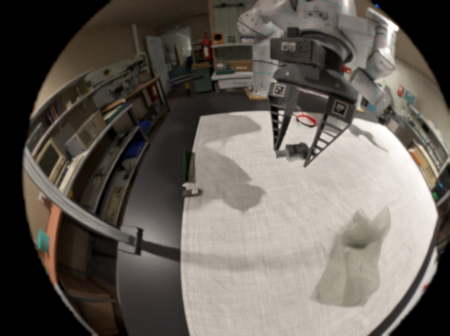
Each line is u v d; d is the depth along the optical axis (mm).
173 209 242
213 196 259
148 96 2195
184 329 95
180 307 125
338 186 260
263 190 264
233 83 1052
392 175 267
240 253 191
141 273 153
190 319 111
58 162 301
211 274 168
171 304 126
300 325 97
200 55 2520
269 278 162
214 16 677
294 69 125
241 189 267
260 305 133
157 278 154
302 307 121
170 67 2981
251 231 214
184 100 631
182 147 360
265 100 563
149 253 182
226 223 224
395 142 414
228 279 164
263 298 141
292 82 144
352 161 309
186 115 495
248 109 496
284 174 287
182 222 226
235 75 978
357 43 50
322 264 164
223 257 187
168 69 2882
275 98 187
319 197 247
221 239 206
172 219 229
